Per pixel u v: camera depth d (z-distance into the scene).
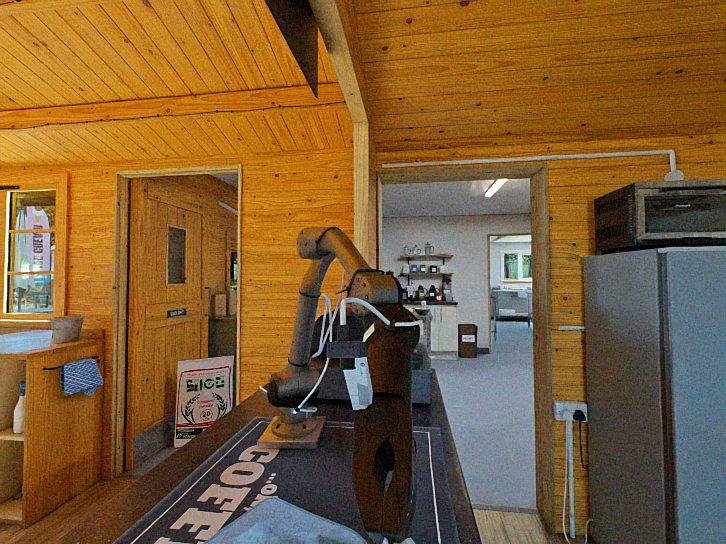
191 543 0.471
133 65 1.508
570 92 1.430
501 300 10.036
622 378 1.361
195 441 0.772
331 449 0.728
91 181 2.221
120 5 1.263
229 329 3.173
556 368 1.692
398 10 1.140
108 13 1.293
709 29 1.162
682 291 1.099
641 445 1.252
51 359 1.841
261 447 0.732
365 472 0.337
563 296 1.698
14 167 2.307
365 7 1.134
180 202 2.718
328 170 2.001
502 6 1.115
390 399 0.401
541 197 1.751
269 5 0.665
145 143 2.021
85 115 1.718
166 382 2.561
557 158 1.701
